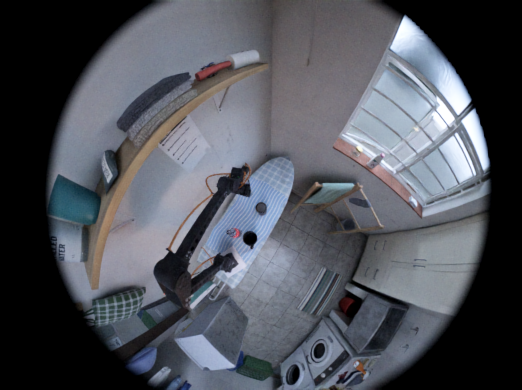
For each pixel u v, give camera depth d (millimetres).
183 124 290
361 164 679
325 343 659
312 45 259
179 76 108
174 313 882
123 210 198
